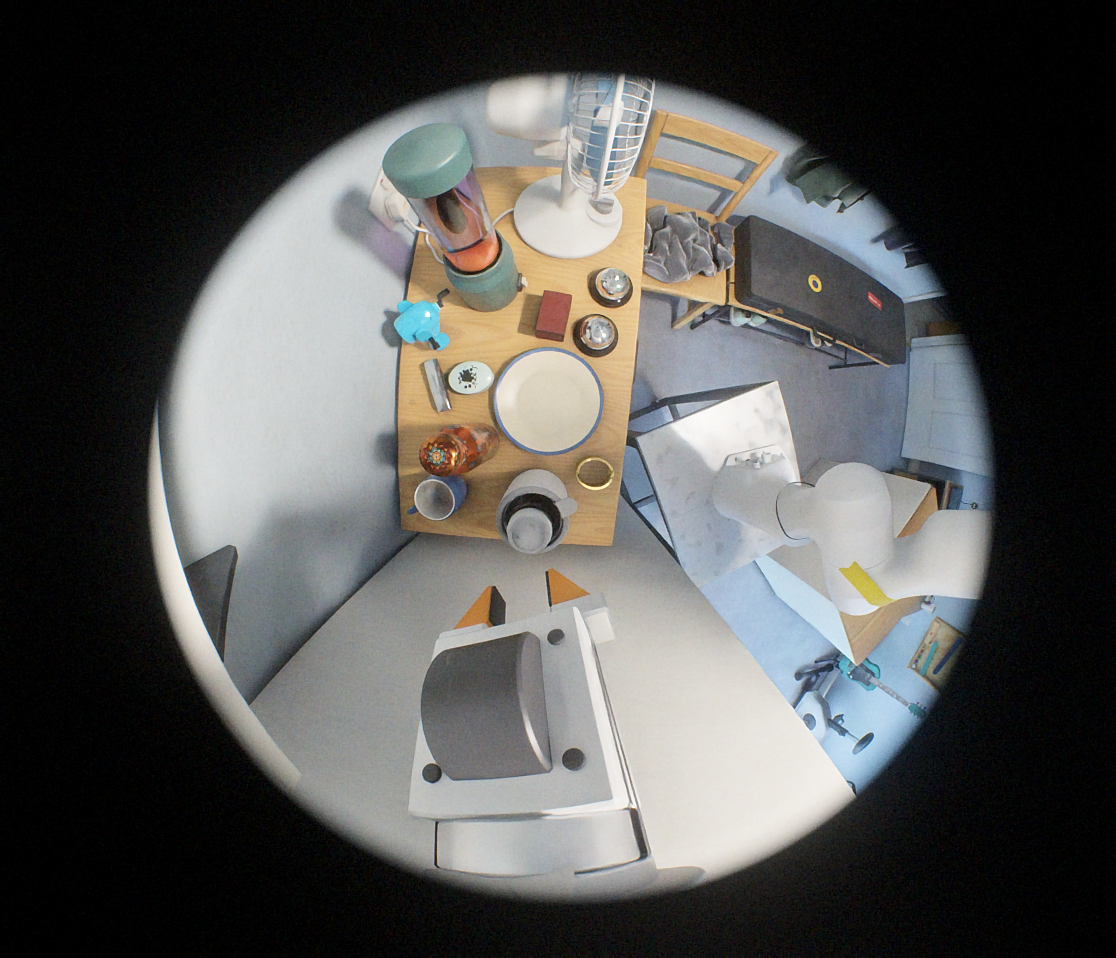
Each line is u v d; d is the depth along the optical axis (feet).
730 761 0.668
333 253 0.894
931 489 2.687
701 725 0.826
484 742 0.185
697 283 2.977
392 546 1.906
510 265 1.270
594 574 1.897
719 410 1.987
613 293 1.527
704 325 4.457
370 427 1.540
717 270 2.738
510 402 1.723
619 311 1.655
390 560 1.758
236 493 0.680
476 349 1.669
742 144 1.501
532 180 1.399
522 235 1.468
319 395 1.076
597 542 1.997
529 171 1.377
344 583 1.346
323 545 1.184
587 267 1.579
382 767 0.561
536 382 1.717
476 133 1.696
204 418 0.514
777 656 6.365
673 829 0.472
